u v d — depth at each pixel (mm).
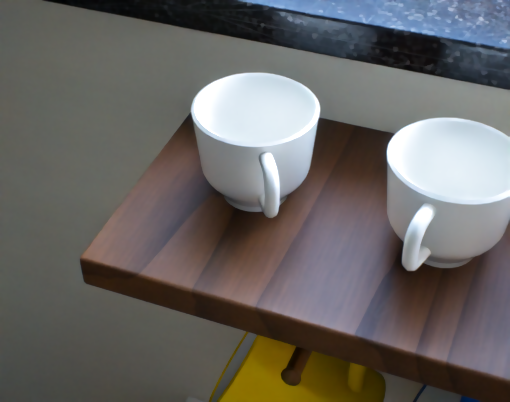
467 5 411
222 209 406
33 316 716
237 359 573
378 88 442
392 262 378
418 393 540
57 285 672
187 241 389
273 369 498
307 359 477
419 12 406
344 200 410
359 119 459
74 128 549
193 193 415
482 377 331
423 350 339
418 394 540
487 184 381
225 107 409
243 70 467
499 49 381
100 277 384
